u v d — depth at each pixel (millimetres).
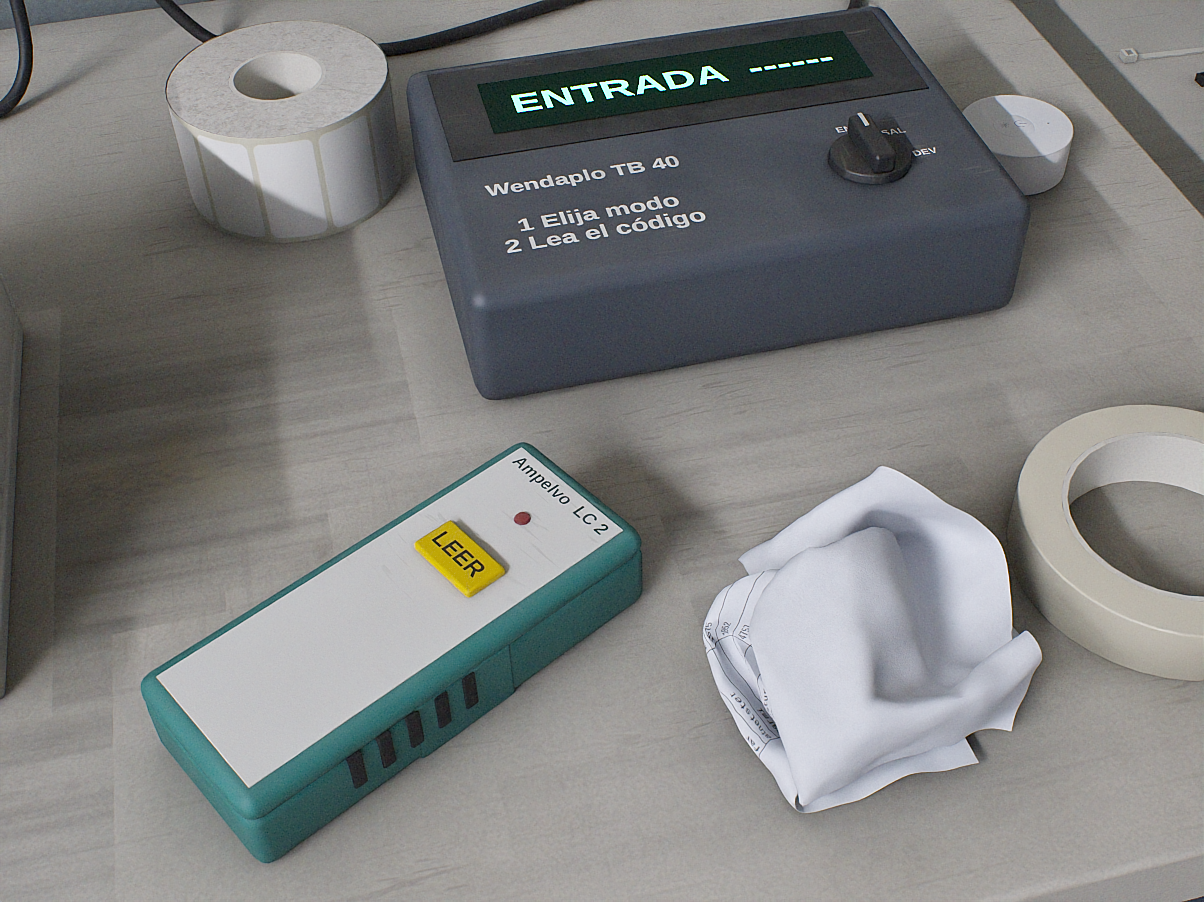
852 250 579
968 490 559
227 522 556
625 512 555
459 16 817
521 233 579
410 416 594
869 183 595
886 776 467
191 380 612
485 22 796
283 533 552
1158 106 848
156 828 466
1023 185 684
